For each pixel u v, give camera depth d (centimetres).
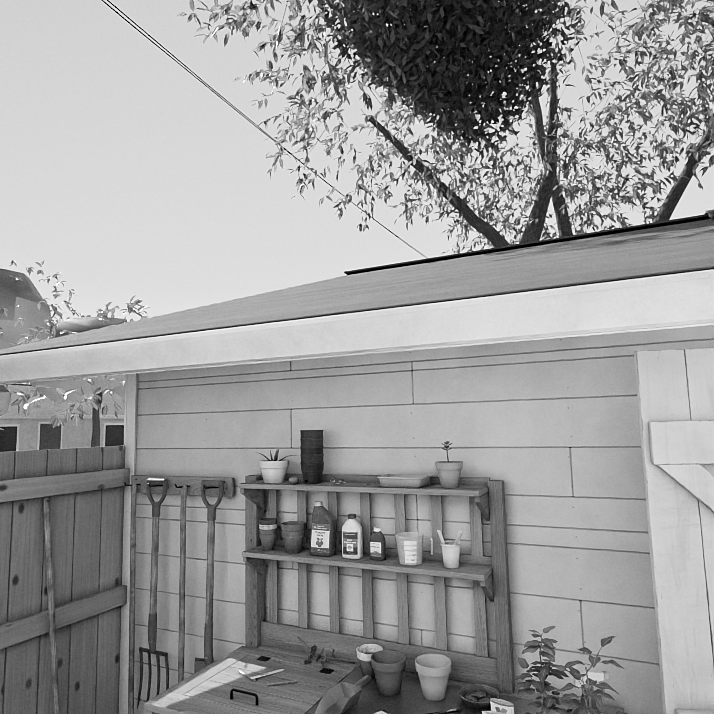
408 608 220.4
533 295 147.7
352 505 239.2
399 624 220.6
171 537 281.5
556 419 206.2
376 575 231.4
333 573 235.3
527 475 208.9
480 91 663.7
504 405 215.0
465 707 188.8
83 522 273.4
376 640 223.5
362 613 232.5
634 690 187.2
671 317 127.3
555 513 203.3
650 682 185.4
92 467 280.2
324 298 250.6
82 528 272.7
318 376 253.0
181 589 263.4
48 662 252.4
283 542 247.4
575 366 205.1
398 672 198.1
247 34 529.6
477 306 143.4
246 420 268.0
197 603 270.5
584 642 195.1
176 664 272.5
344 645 229.4
